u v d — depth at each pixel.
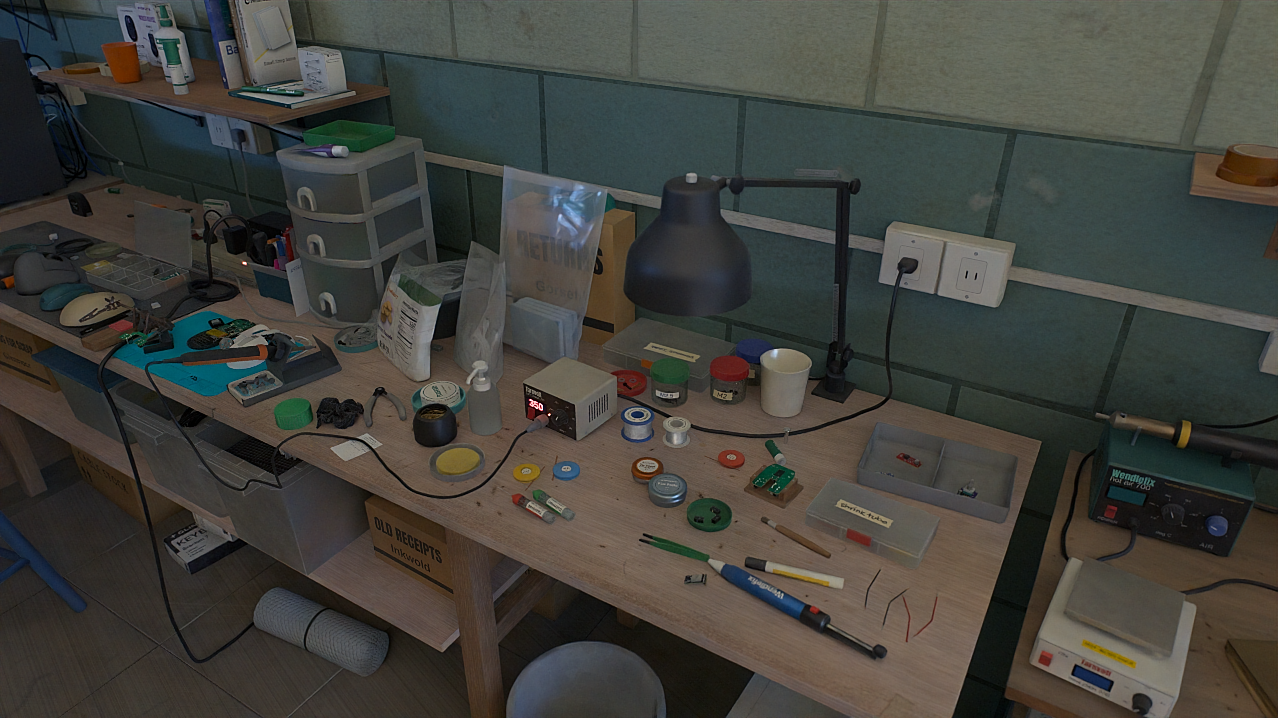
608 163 1.507
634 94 1.419
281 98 1.587
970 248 1.183
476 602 1.324
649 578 1.021
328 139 1.512
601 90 1.450
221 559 2.122
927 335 1.321
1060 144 1.109
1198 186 0.920
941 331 1.306
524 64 1.512
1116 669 0.842
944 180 1.208
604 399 1.286
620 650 1.503
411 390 1.404
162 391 1.423
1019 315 1.232
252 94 1.619
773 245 1.399
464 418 1.330
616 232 1.425
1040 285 1.189
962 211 1.213
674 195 0.892
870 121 1.229
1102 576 0.930
